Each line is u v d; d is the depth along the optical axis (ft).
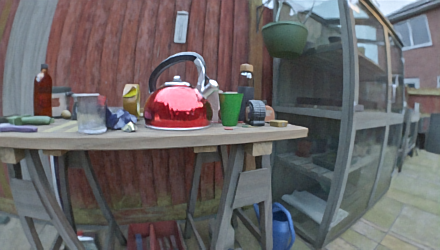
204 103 1.587
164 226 2.954
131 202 3.027
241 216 3.003
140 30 2.782
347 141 2.326
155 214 3.263
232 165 1.730
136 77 2.882
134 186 3.061
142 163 3.093
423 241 1.676
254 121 1.786
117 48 2.676
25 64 1.734
